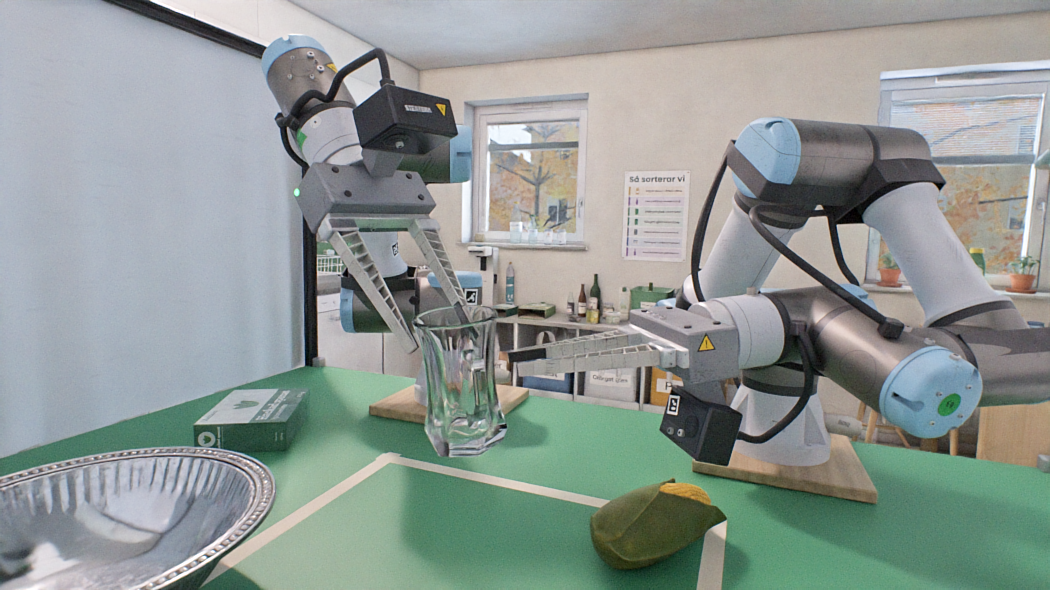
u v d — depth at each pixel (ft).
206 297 2.989
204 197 2.946
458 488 2.000
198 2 7.936
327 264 11.171
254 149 3.241
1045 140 9.799
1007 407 7.045
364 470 2.128
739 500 1.958
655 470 2.190
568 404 2.999
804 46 10.512
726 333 1.331
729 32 10.515
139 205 2.635
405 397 2.899
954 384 1.177
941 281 1.485
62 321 2.359
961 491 2.068
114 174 2.520
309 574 1.488
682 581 1.495
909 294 10.230
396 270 2.698
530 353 1.476
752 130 1.656
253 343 3.307
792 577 1.523
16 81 2.169
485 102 13.269
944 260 1.496
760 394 2.237
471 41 11.350
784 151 1.545
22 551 1.411
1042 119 9.805
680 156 11.499
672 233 11.673
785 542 1.696
